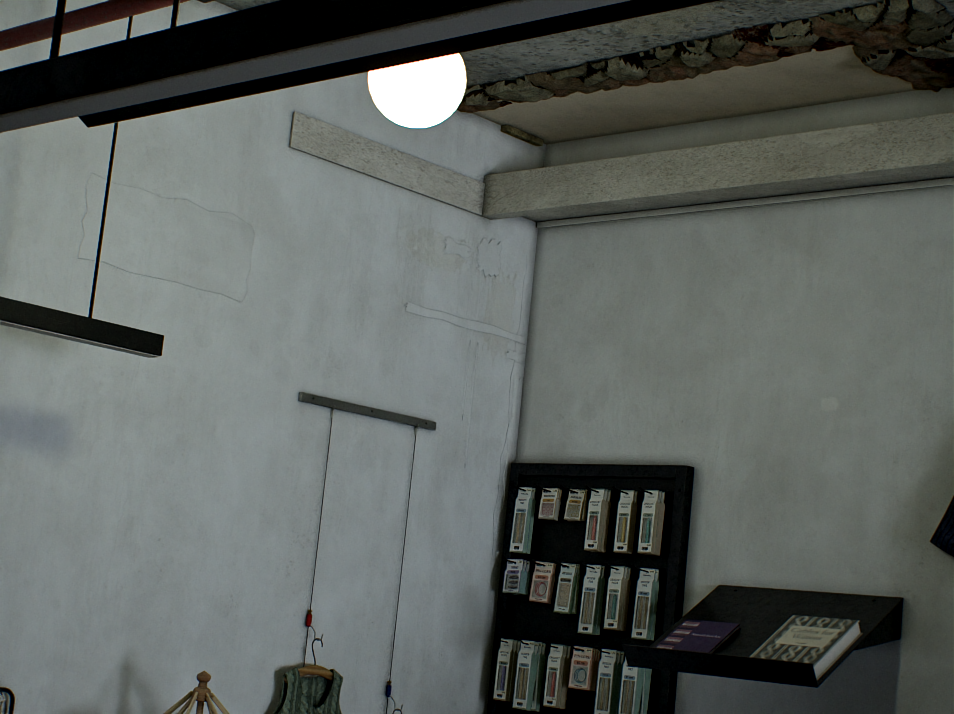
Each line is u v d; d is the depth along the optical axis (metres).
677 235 5.816
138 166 4.949
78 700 4.748
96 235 4.834
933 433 5.055
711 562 5.490
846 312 5.324
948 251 5.129
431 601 5.783
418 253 5.786
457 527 5.887
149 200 4.972
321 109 5.480
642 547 5.562
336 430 5.487
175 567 5.005
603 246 6.024
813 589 5.227
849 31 4.831
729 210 5.690
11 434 4.617
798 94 5.452
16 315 4.057
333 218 5.504
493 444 6.035
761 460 5.433
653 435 5.732
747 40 5.012
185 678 5.020
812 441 5.322
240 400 5.202
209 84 1.837
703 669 4.908
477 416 5.978
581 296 6.050
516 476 6.040
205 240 5.118
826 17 4.779
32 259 4.681
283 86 2.518
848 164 5.049
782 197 5.537
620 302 5.928
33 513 4.660
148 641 4.927
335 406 5.461
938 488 5.013
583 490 5.820
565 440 5.981
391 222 5.696
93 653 4.789
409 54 2.336
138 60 1.872
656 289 5.834
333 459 5.474
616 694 5.559
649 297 5.848
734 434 5.519
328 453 5.459
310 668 5.289
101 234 4.266
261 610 5.238
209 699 4.524
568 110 5.860
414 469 5.742
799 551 5.283
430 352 5.815
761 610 5.196
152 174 4.985
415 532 5.737
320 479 5.431
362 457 5.568
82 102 1.954
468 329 5.957
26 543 4.641
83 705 4.760
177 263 5.039
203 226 5.114
